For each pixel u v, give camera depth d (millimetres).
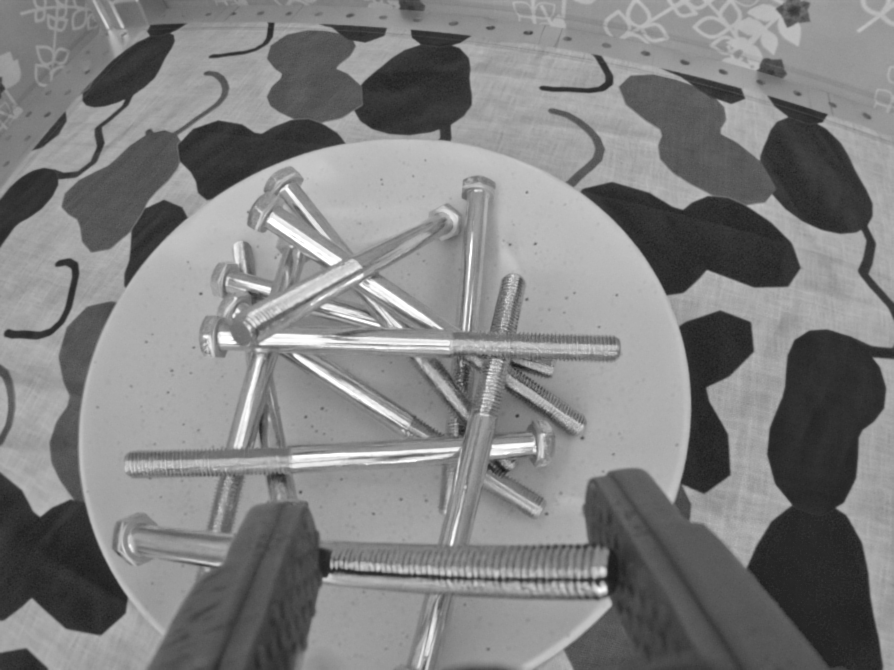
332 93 319
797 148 274
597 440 189
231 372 221
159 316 222
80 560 200
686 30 306
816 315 225
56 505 212
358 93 317
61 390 239
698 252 245
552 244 225
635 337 198
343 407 212
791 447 199
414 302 184
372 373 218
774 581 177
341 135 300
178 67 355
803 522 185
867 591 169
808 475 193
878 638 160
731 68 311
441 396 187
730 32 295
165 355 218
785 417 205
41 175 317
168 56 365
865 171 264
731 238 248
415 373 217
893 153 270
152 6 391
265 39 358
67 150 326
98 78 366
